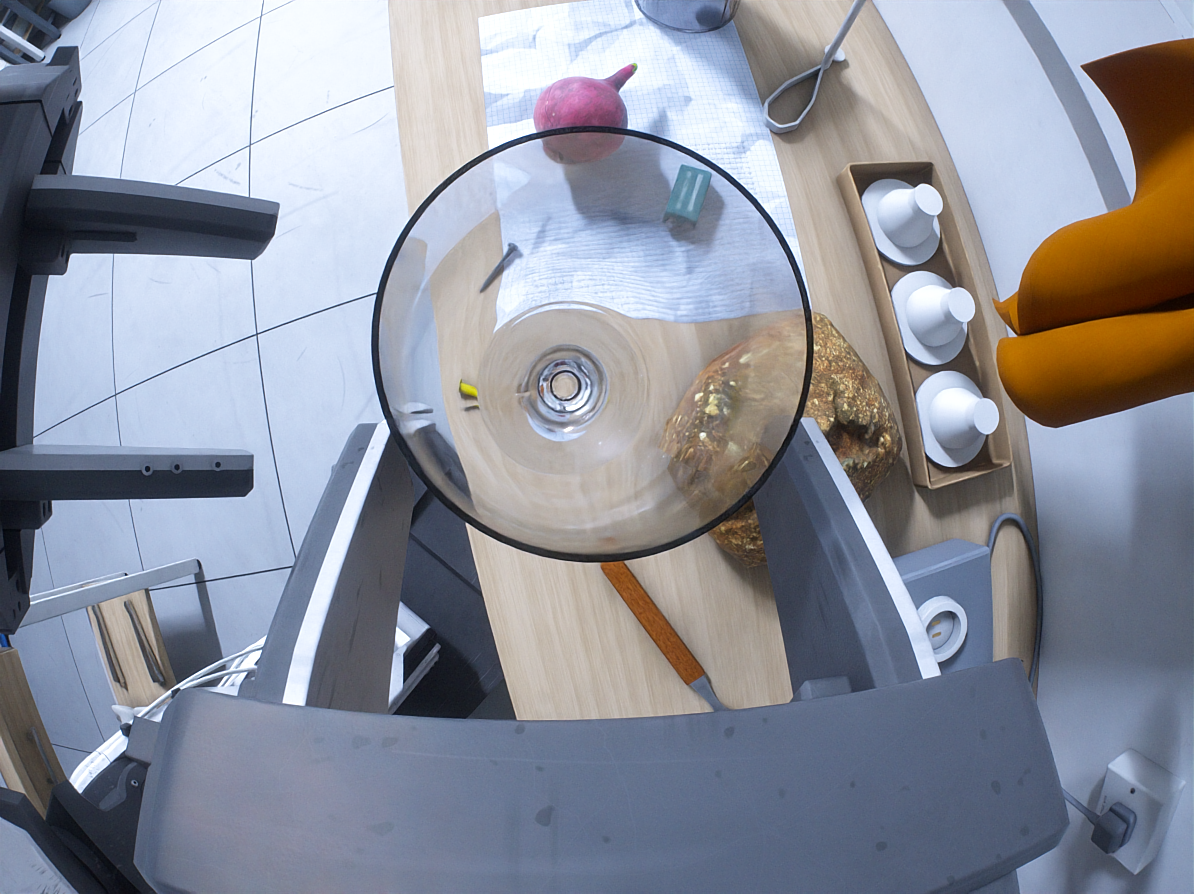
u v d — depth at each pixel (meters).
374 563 0.088
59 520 1.360
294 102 1.302
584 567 0.441
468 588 1.134
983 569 0.372
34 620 0.698
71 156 0.085
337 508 0.083
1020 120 0.309
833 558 0.079
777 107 0.428
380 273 1.300
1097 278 0.168
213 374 1.322
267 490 1.321
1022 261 0.376
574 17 0.432
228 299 1.317
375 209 1.298
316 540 0.078
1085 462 0.348
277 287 1.311
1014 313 0.287
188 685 0.457
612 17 0.431
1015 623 0.428
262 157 1.308
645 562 0.440
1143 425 0.271
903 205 0.384
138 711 1.035
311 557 0.075
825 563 0.080
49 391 1.354
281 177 1.307
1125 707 0.288
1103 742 0.311
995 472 0.427
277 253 1.310
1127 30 0.132
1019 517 0.418
